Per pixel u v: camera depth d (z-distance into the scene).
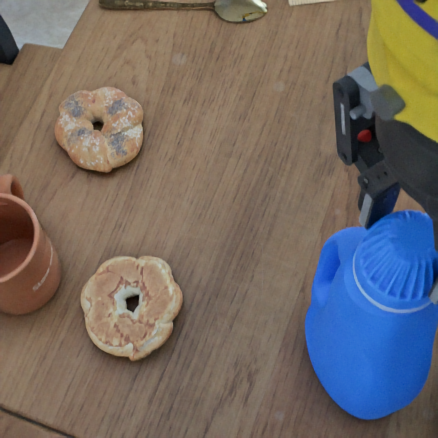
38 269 0.627
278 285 0.689
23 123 0.770
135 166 0.744
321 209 0.718
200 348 0.667
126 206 0.727
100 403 0.650
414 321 0.456
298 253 0.701
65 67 0.796
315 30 0.804
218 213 0.720
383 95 0.244
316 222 0.713
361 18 0.809
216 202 0.725
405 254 0.402
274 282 0.690
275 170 0.736
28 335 0.677
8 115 1.131
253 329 0.673
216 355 0.664
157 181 0.736
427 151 0.285
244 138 0.752
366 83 0.366
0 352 0.672
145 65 0.793
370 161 0.403
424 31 0.222
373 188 0.399
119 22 0.818
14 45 1.173
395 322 0.450
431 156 0.286
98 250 0.709
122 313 0.655
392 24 0.238
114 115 0.736
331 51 0.792
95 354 0.668
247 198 0.725
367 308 0.447
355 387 0.537
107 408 0.648
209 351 0.666
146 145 0.753
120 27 0.815
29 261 0.605
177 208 0.724
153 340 0.648
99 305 0.657
